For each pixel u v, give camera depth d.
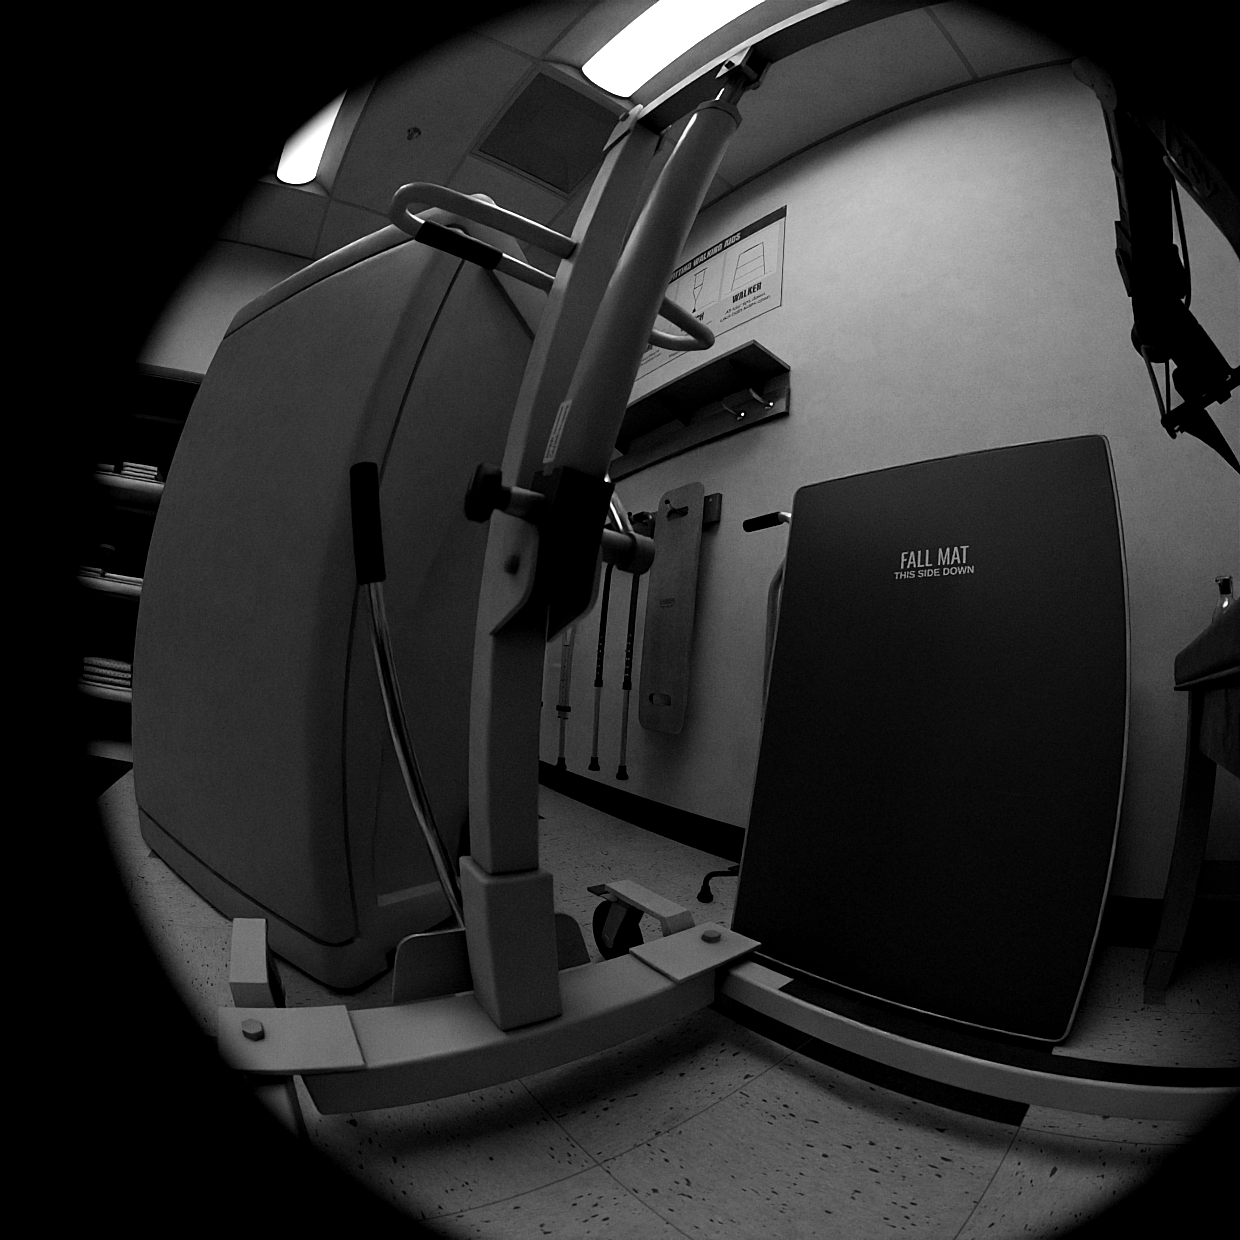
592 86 1.099
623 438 1.879
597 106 1.208
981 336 1.011
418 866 0.680
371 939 0.498
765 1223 0.228
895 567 0.813
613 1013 0.411
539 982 0.368
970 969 0.562
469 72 0.856
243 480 0.514
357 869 0.502
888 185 1.210
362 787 0.536
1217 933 0.553
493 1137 0.285
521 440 0.399
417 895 0.628
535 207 1.753
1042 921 0.525
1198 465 0.689
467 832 0.840
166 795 0.460
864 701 0.790
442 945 0.371
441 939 0.372
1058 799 0.563
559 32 0.780
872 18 0.240
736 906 0.838
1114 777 0.521
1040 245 0.895
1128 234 0.314
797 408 1.364
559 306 0.412
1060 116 0.782
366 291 0.544
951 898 0.615
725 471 1.523
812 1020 0.449
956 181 1.047
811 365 1.347
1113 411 0.808
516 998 0.348
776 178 1.578
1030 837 0.572
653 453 1.753
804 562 0.939
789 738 0.863
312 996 0.384
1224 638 0.286
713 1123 0.371
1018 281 0.942
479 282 0.680
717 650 1.456
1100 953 0.669
